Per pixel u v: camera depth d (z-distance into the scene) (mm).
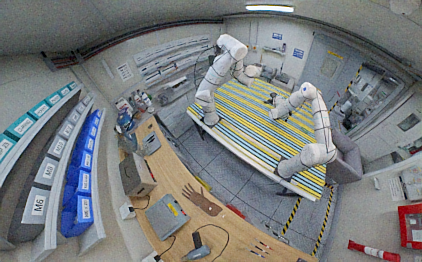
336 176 696
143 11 426
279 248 189
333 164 723
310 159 318
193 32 1443
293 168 457
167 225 263
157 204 348
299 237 442
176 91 1426
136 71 1024
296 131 886
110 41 506
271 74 1862
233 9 979
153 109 1114
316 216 588
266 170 646
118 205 206
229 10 1040
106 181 247
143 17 552
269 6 639
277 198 975
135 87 1115
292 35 1187
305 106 1169
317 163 300
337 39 672
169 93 1397
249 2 652
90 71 442
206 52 1949
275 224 681
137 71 1038
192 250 191
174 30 1157
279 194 933
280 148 772
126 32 620
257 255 178
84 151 153
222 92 1379
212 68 518
